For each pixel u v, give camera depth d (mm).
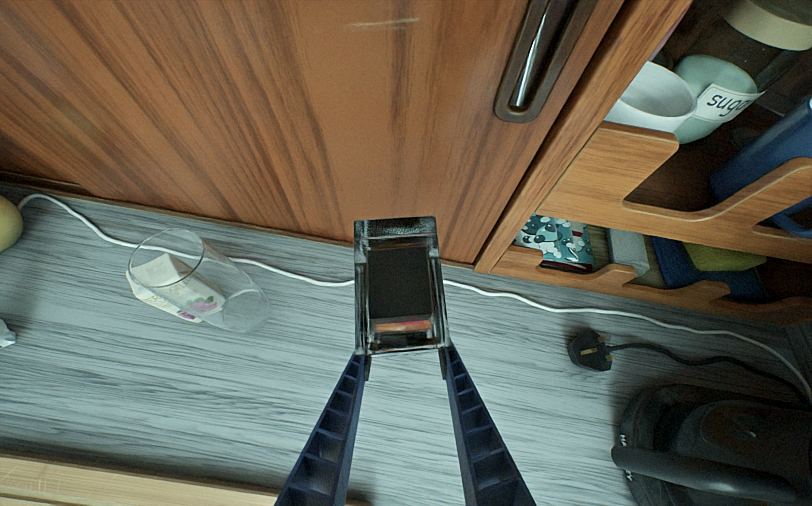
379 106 225
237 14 184
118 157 333
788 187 224
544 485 318
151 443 305
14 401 312
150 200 409
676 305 426
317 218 382
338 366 356
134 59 222
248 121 258
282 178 320
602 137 211
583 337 379
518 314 409
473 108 214
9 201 380
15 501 260
